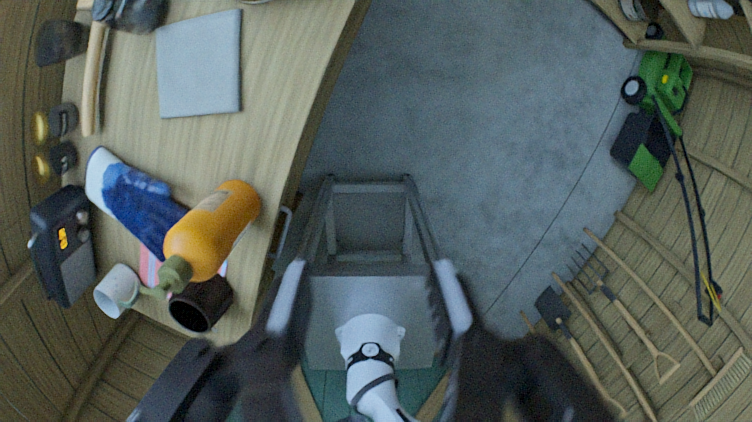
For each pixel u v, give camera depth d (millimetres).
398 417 508
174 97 359
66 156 352
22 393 257
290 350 88
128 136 385
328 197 1126
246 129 399
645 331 1050
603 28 976
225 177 433
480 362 71
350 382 606
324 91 974
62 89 343
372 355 644
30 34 174
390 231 1496
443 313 95
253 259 508
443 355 93
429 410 1241
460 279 111
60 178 431
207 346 73
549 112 1210
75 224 382
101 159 361
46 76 274
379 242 1525
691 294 845
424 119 1237
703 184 886
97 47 272
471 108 1213
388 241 1524
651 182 1117
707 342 661
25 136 274
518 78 1141
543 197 1424
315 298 722
